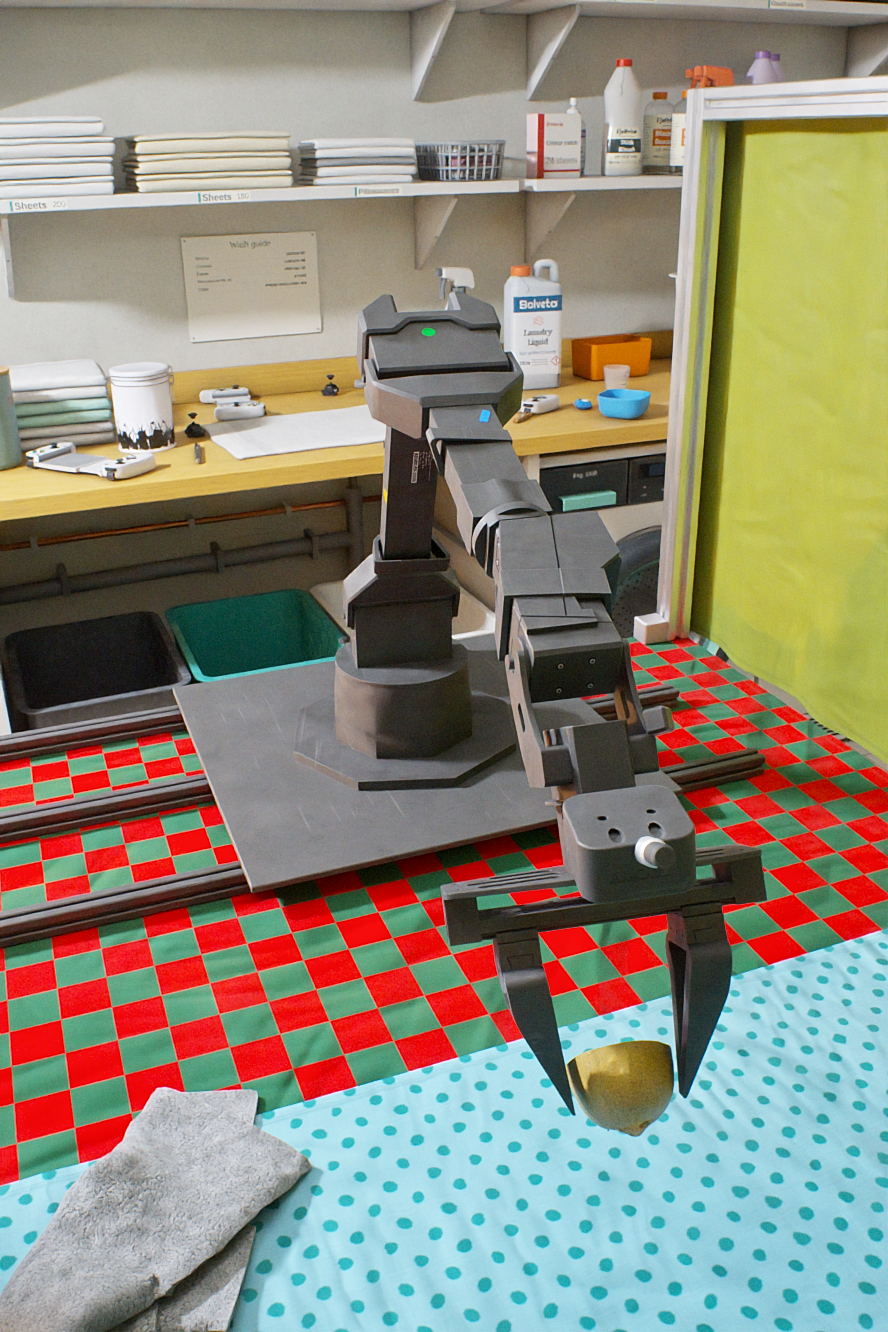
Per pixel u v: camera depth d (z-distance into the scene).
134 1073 0.737
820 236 1.051
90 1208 0.603
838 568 1.095
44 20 2.185
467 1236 0.621
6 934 0.854
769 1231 0.620
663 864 0.415
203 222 2.440
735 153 1.148
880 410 1.011
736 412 1.226
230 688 1.195
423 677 1.020
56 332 2.412
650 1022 0.771
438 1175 0.659
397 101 2.495
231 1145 0.666
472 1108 0.705
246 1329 0.572
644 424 2.301
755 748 1.073
